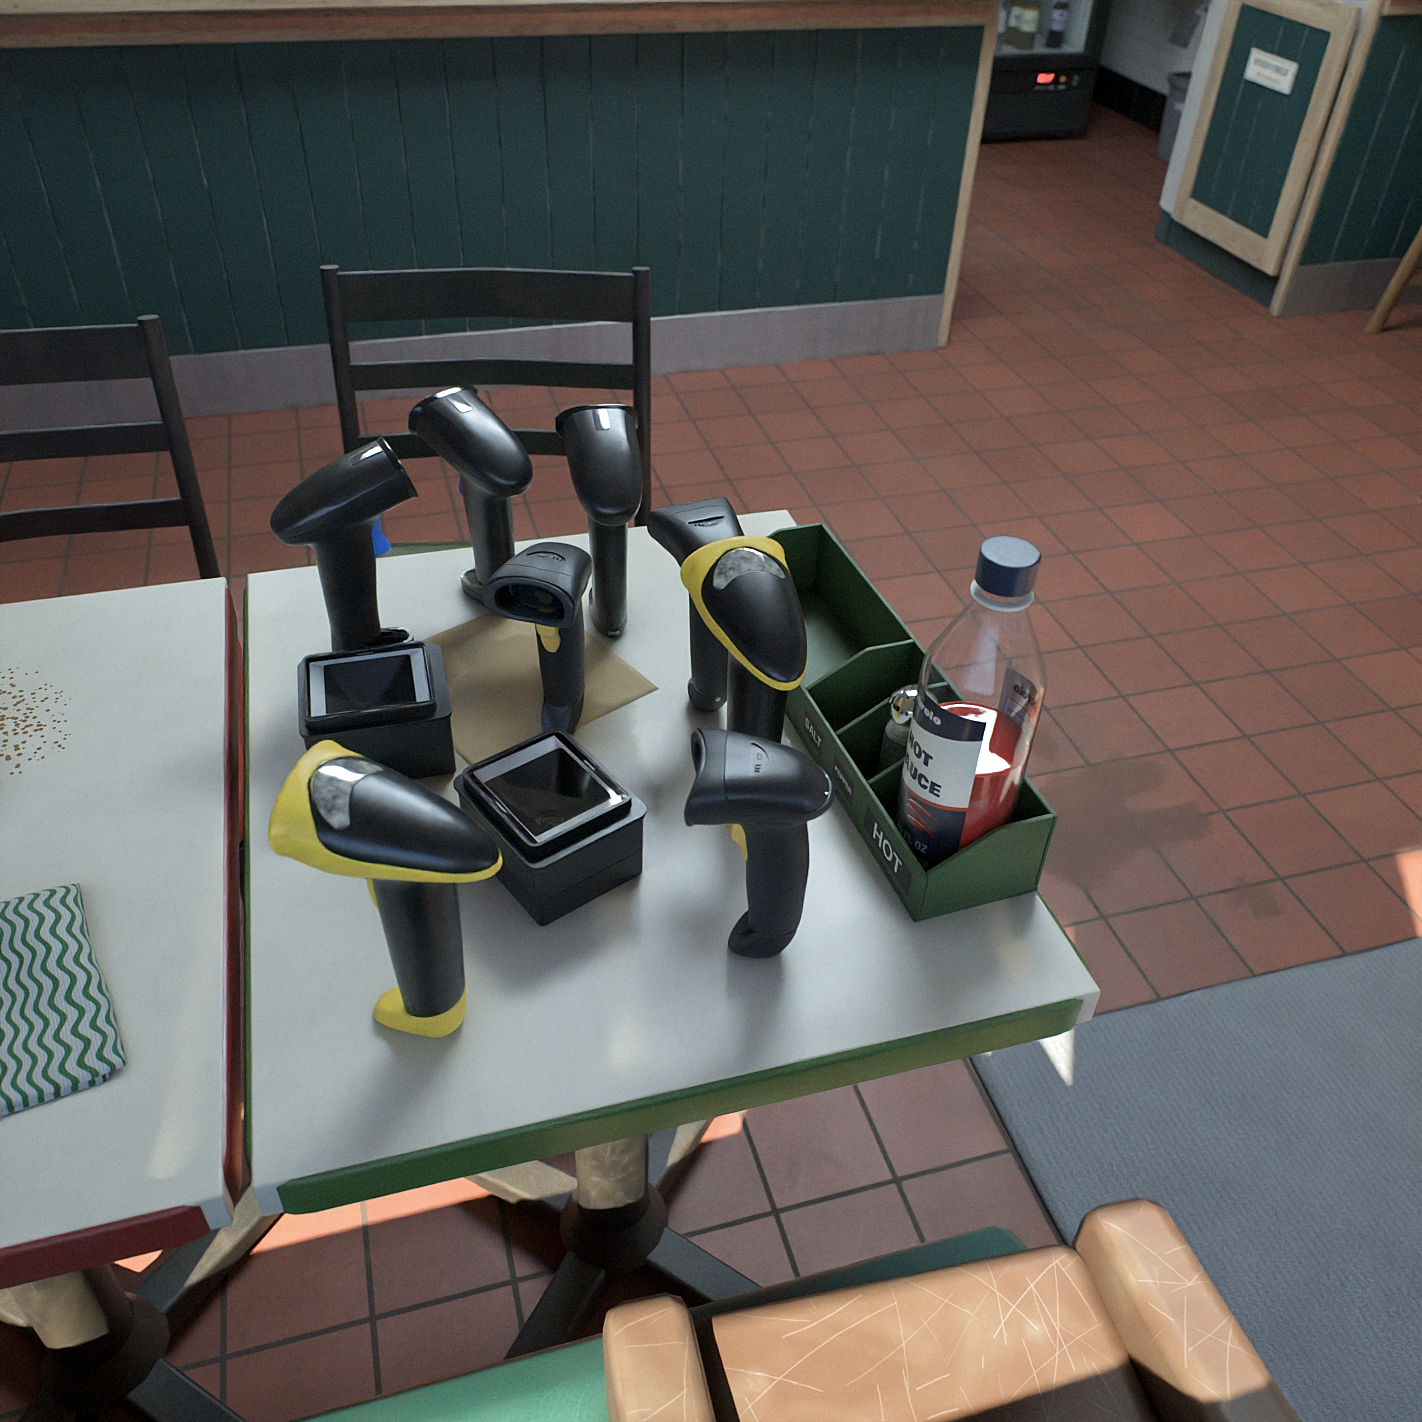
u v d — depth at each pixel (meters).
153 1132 0.674
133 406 2.882
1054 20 4.889
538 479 2.764
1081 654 2.321
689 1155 1.465
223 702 0.958
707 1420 0.705
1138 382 3.274
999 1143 1.525
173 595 1.065
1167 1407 0.749
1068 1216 1.446
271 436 2.877
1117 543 2.636
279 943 0.777
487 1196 1.449
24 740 0.915
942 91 2.969
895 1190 1.472
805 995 0.760
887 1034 0.739
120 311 2.751
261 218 2.716
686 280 3.077
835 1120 1.542
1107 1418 0.754
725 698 0.949
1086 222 4.283
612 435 0.955
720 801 0.670
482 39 2.624
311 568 1.105
